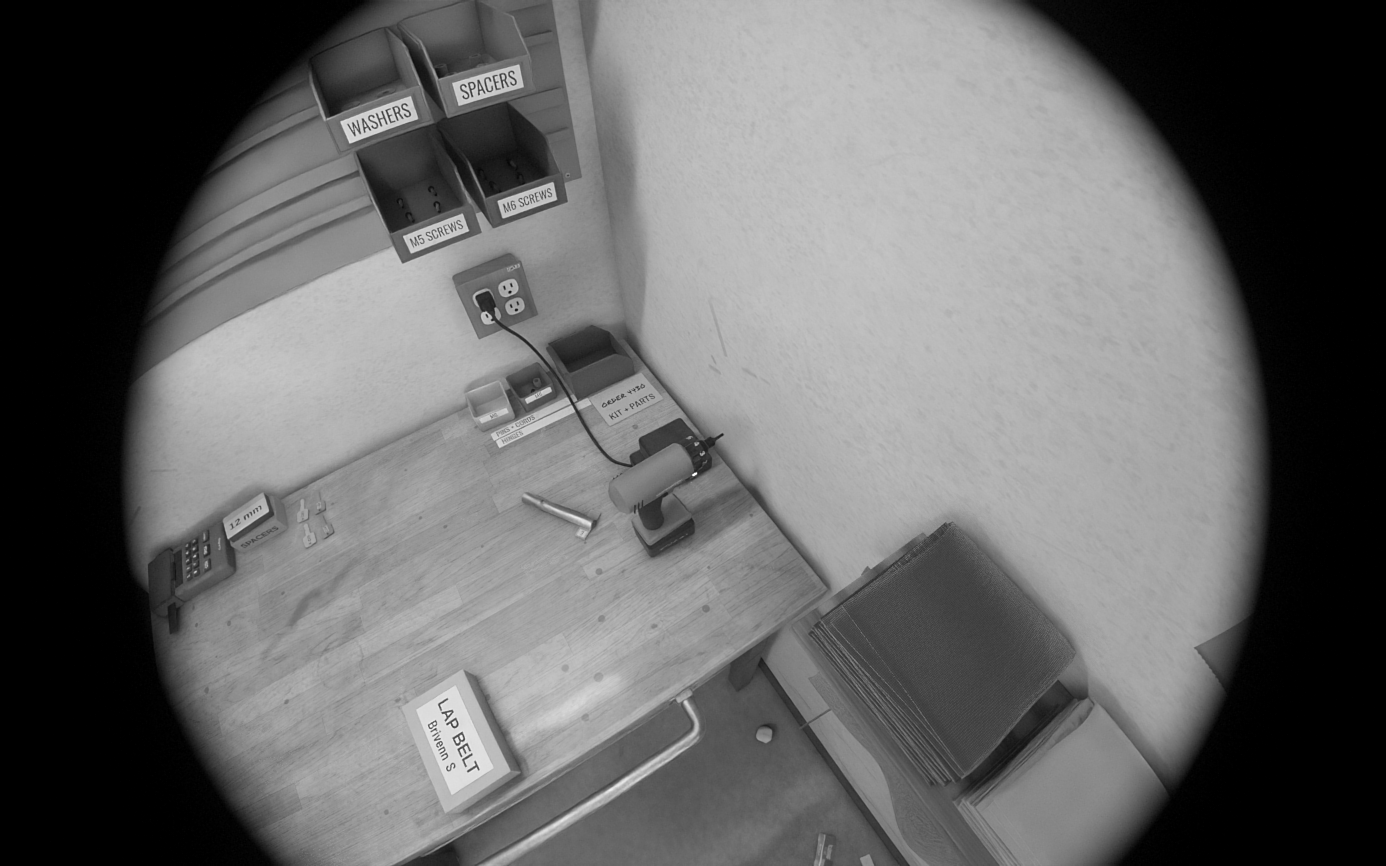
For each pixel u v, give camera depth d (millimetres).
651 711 706
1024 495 405
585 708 700
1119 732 372
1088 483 345
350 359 815
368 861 580
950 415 438
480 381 1010
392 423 958
